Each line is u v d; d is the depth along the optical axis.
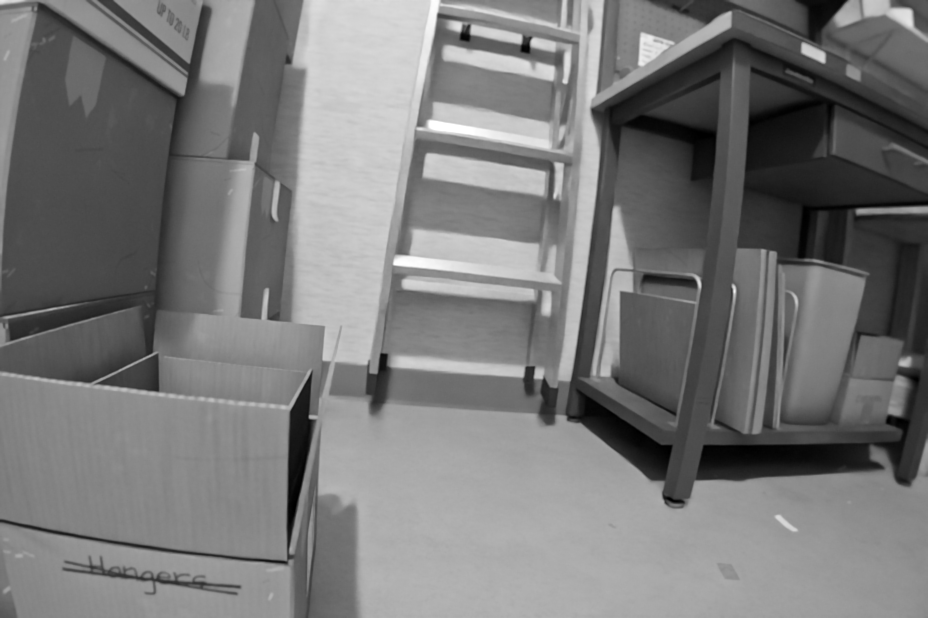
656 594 0.624
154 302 0.687
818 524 0.843
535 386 1.470
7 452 0.275
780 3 1.446
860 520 0.857
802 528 0.827
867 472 1.150
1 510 0.283
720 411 1.039
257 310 0.828
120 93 0.479
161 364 0.605
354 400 1.386
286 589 0.329
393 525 0.754
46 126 0.369
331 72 1.266
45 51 0.341
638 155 1.432
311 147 1.286
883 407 1.144
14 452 0.276
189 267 0.689
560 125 1.383
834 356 1.068
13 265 0.356
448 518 0.799
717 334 0.865
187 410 0.291
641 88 1.148
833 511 0.903
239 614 0.326
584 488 0.972
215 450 0.300
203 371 0.585
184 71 0.604
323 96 1.272
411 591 0.594
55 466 0.284
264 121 0.864
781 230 1.549
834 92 0.857
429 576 0.631
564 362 1.478
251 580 0.324
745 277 0.960
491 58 1.327
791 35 0.796
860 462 1.234
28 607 0.295
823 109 0.891
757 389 0.948
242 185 0.686
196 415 0.293
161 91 0.571
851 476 1.117
